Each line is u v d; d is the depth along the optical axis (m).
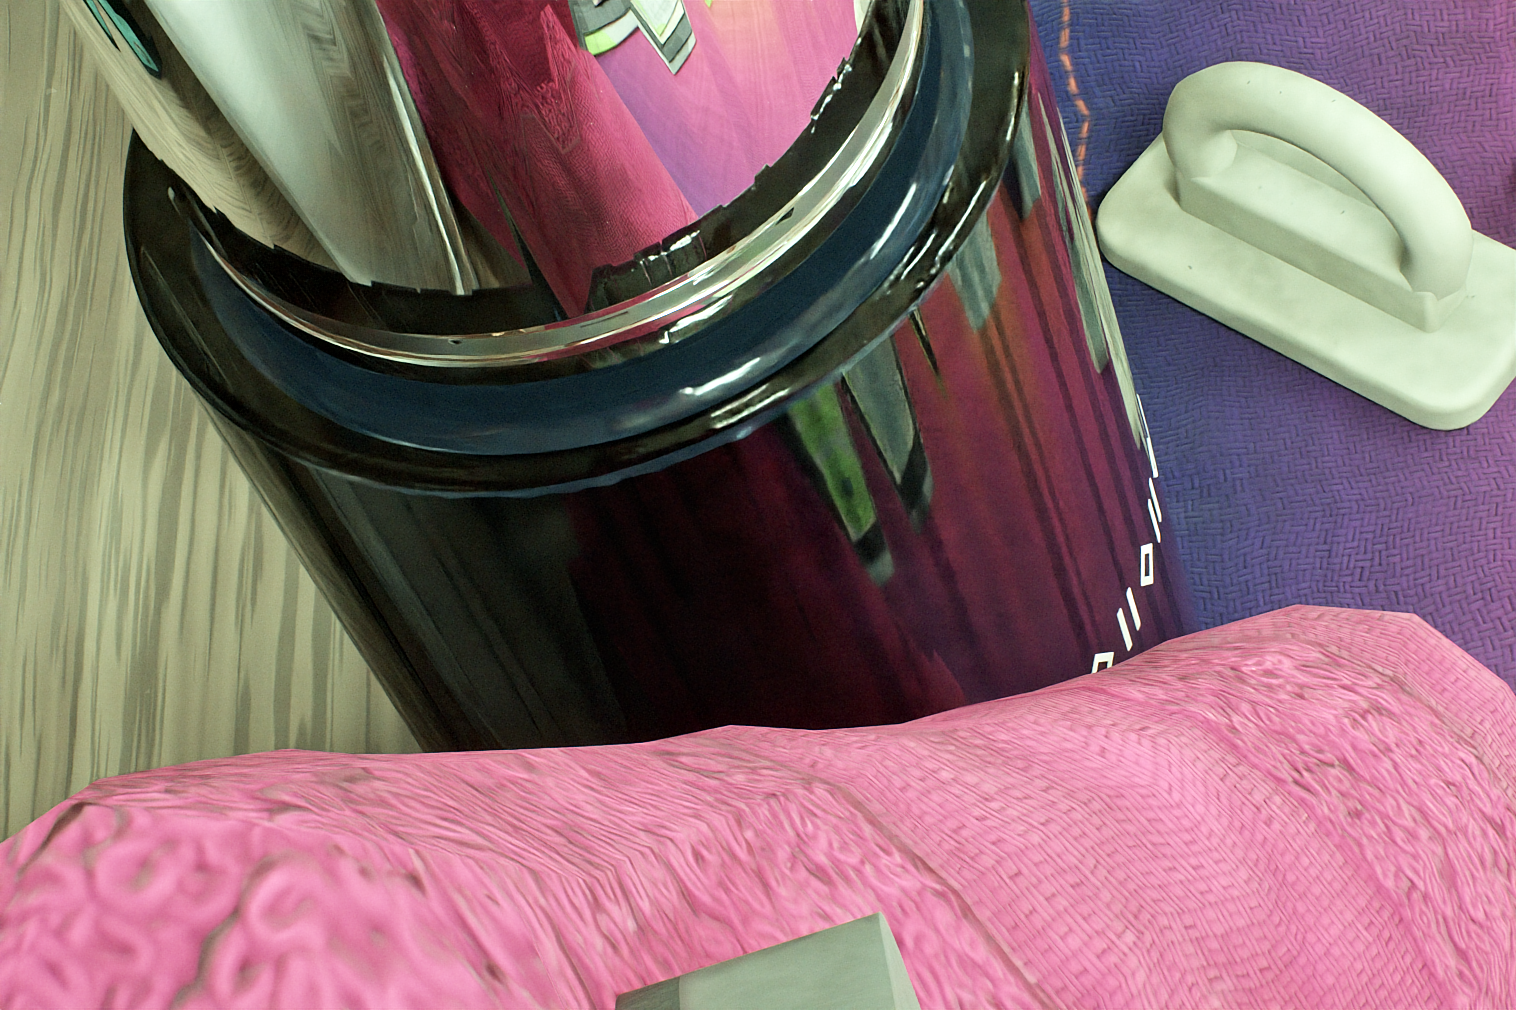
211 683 0.331
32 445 0.350
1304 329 0.322
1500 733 0.174
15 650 0.337
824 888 0.111
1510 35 0.344
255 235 0.195
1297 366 0.327
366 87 0.179
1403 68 0.344
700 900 0.102
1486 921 0.158
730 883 0.105
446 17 0.176
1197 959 0.131
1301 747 0.154
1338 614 0.177
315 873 0.083
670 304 0.198
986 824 0.125
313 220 0.190
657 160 0.188
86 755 0.329
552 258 0.191
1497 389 0.318
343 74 0.179
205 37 0.179
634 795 0.107
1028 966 0.119
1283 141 0.335
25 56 0.380
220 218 0.197
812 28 0.191
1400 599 0.311
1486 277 0.322
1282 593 0.314
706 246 0.195
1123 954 0.125
